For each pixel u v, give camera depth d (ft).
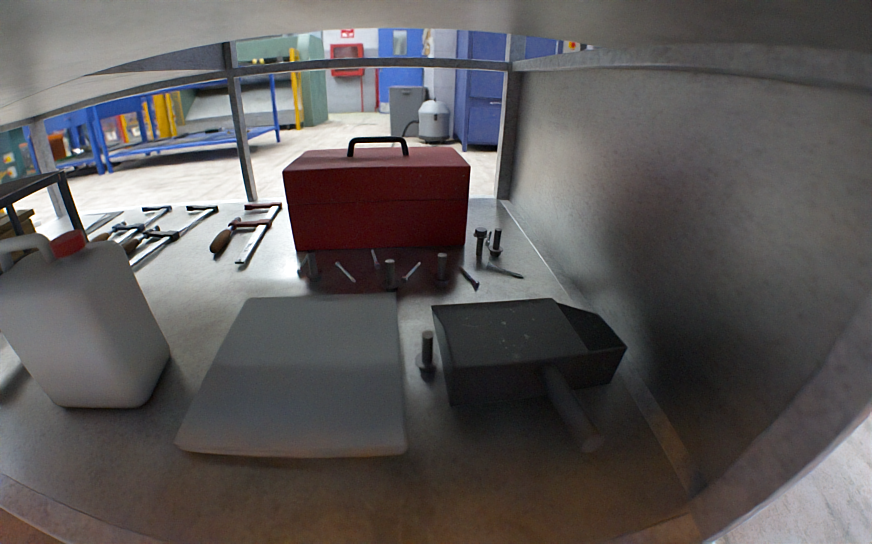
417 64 2.981
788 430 0.567
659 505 0.895
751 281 0.857
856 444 1.395
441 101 10.841
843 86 0.435
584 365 1.317
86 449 0.922
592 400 1.344
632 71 1.411
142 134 10.992
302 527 0.868
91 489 0.790
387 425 1.172
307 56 14.362
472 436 1.210
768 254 0.790
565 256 2.317
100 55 0.904
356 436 1.123
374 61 2.939
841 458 1.357
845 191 0.519
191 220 2.950
